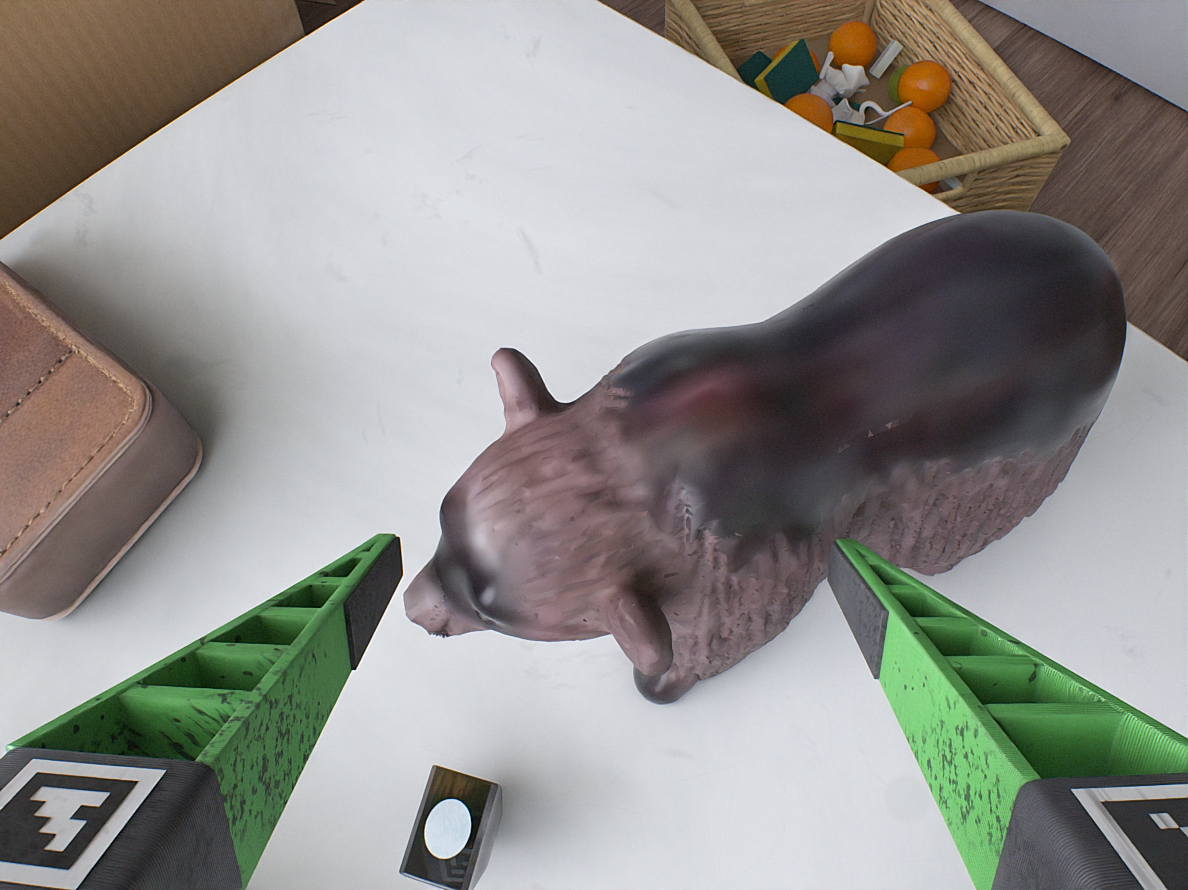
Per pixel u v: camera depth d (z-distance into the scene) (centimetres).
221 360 28.0
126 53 37.4
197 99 42.6
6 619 24.0
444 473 25.4
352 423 26.5
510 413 16.7
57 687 23.0
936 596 13.3
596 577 14.7
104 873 7.1
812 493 15.3
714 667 19.8
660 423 15.1
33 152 37.2
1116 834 7.5
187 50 39.9
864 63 128.9
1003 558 23.1
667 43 34.3
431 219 30.4
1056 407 15.9
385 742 21.8
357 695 22.4
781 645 22.4
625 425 15.4
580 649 22.7
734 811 20.5
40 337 24.0
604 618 14.9
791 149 31.0
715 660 18.7
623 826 20.5
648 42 34.4
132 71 38.3
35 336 24.0
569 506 14.7
